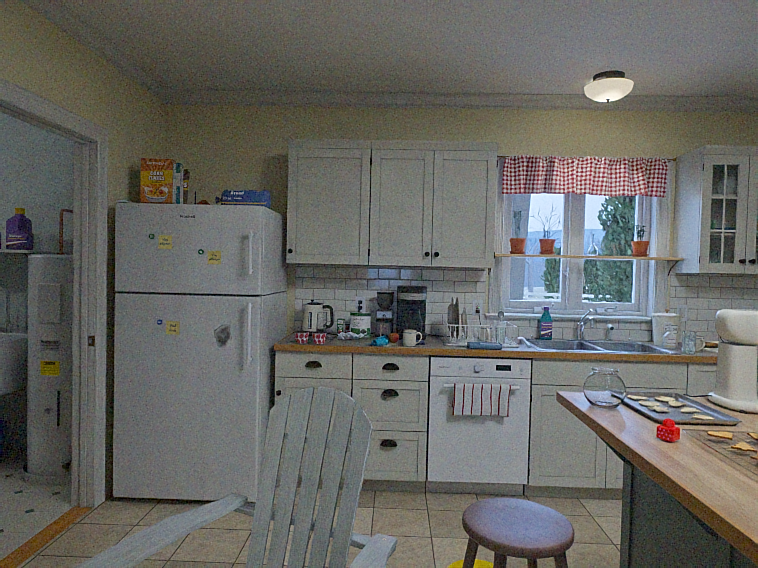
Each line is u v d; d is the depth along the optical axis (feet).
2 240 12.611
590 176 11.775
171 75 11.249
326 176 11.255
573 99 11.943
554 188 11.844
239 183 12.388
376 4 8.018
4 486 10.568
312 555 5.451
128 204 9.735
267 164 12.354
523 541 4.843
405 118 12.220
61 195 12.534
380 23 8.637
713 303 12.090
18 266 12.616
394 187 11.214
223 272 9.710
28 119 7.995
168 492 9.859
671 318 11.289
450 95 11.976
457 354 10.259
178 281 9.742
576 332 11.939
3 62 7.277
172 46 9.745
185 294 9.959
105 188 9.812
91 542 8.539
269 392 10.651
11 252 11.635
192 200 12.435
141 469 9.863
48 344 10.662
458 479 10.400
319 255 11.281
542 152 12.140
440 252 11.195
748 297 12.061
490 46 9.423
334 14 8.366
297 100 12.164
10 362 11.218
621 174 11.758
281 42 9.460
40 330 10.687
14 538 8.604
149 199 10.447
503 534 4.968
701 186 11.013
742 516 3.383
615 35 8.873
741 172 10.946
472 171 11.152
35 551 8.230
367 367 10.422
